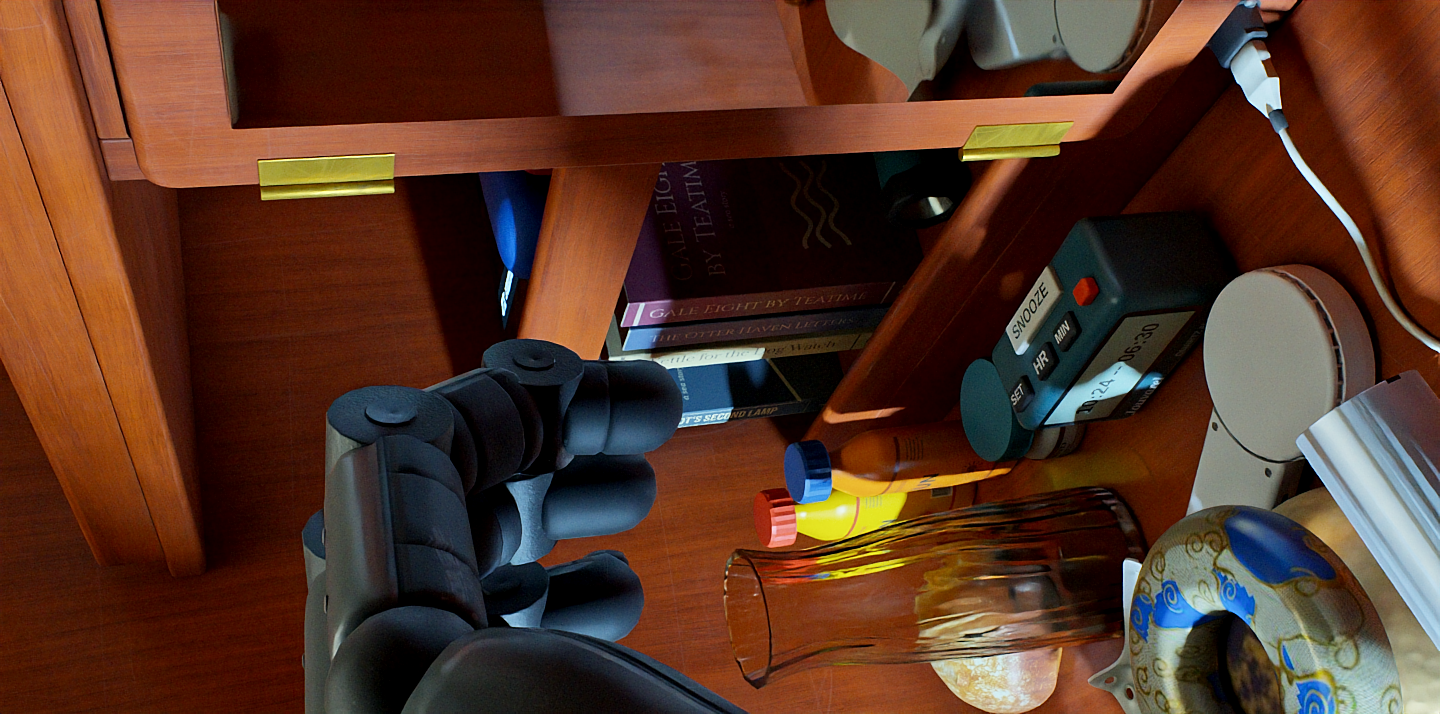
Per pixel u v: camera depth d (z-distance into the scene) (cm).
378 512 16.2
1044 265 72.0
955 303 73.6
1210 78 59.1
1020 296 74.8
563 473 21.7
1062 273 61.2
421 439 17.8
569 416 20.2
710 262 73.9
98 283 50.1
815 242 76.2
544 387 19.7
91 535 70.4
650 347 76.6
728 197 76.2
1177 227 60.6
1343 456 37.8
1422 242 50.5
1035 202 65.5
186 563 75.9
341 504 16.7
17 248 47.6
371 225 91.0
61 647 74.4
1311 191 55.5
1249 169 58.8
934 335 76.8
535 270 61.2
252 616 77.6
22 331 52.2
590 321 65.8
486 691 13.4
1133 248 59.3
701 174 76.5
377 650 14.2
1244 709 52.3
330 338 86.5
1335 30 53.4
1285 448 55.4
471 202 93.7
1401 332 51.8
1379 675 44.4
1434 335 50.4
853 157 79.7
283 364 85.0
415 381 86.6
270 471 81.7
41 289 50.1
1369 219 52.8
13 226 46.4
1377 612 47.0
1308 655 45.2
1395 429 37.0
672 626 83.3
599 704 13.1
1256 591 47.3
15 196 45.1
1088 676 75.1
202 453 81.2
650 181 56.1
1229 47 54.6
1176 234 60.3
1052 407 64.3
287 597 78.5
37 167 43.7
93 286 50.1
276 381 84.4
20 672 73.3
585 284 62.5
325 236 89.8
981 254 69.1
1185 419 64.7
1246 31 53.7
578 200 56.2
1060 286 61.3
